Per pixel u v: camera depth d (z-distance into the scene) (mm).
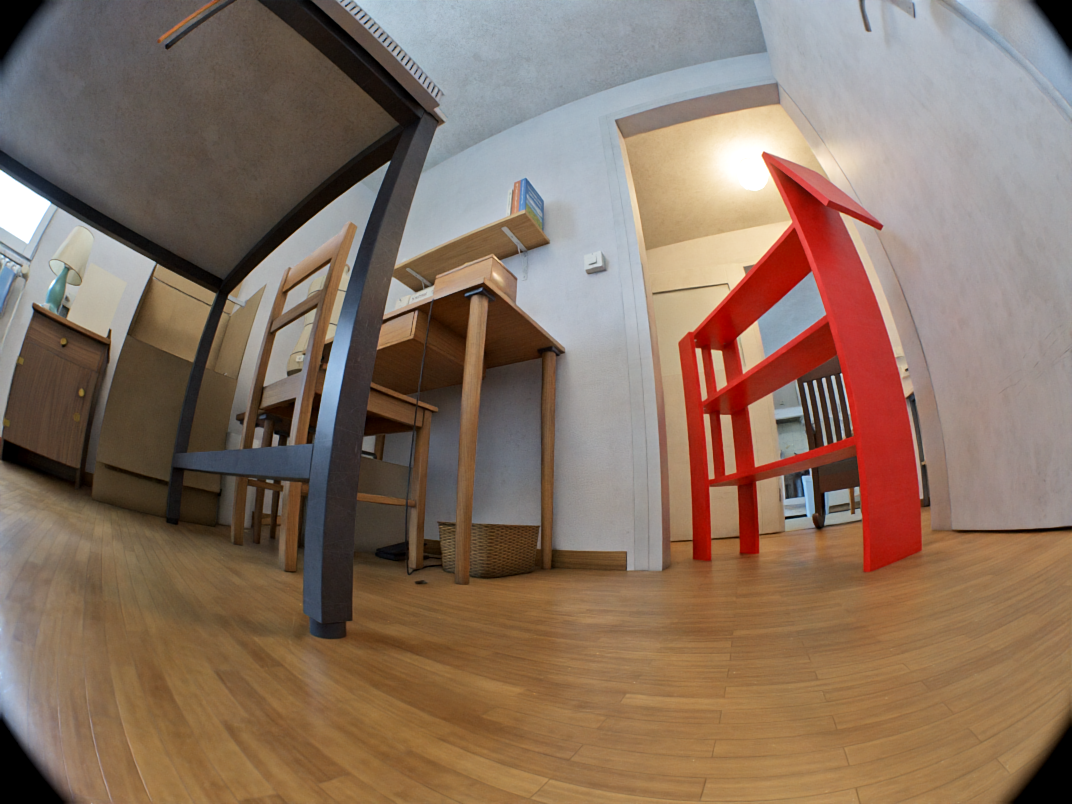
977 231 371
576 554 1161
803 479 4302
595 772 142
